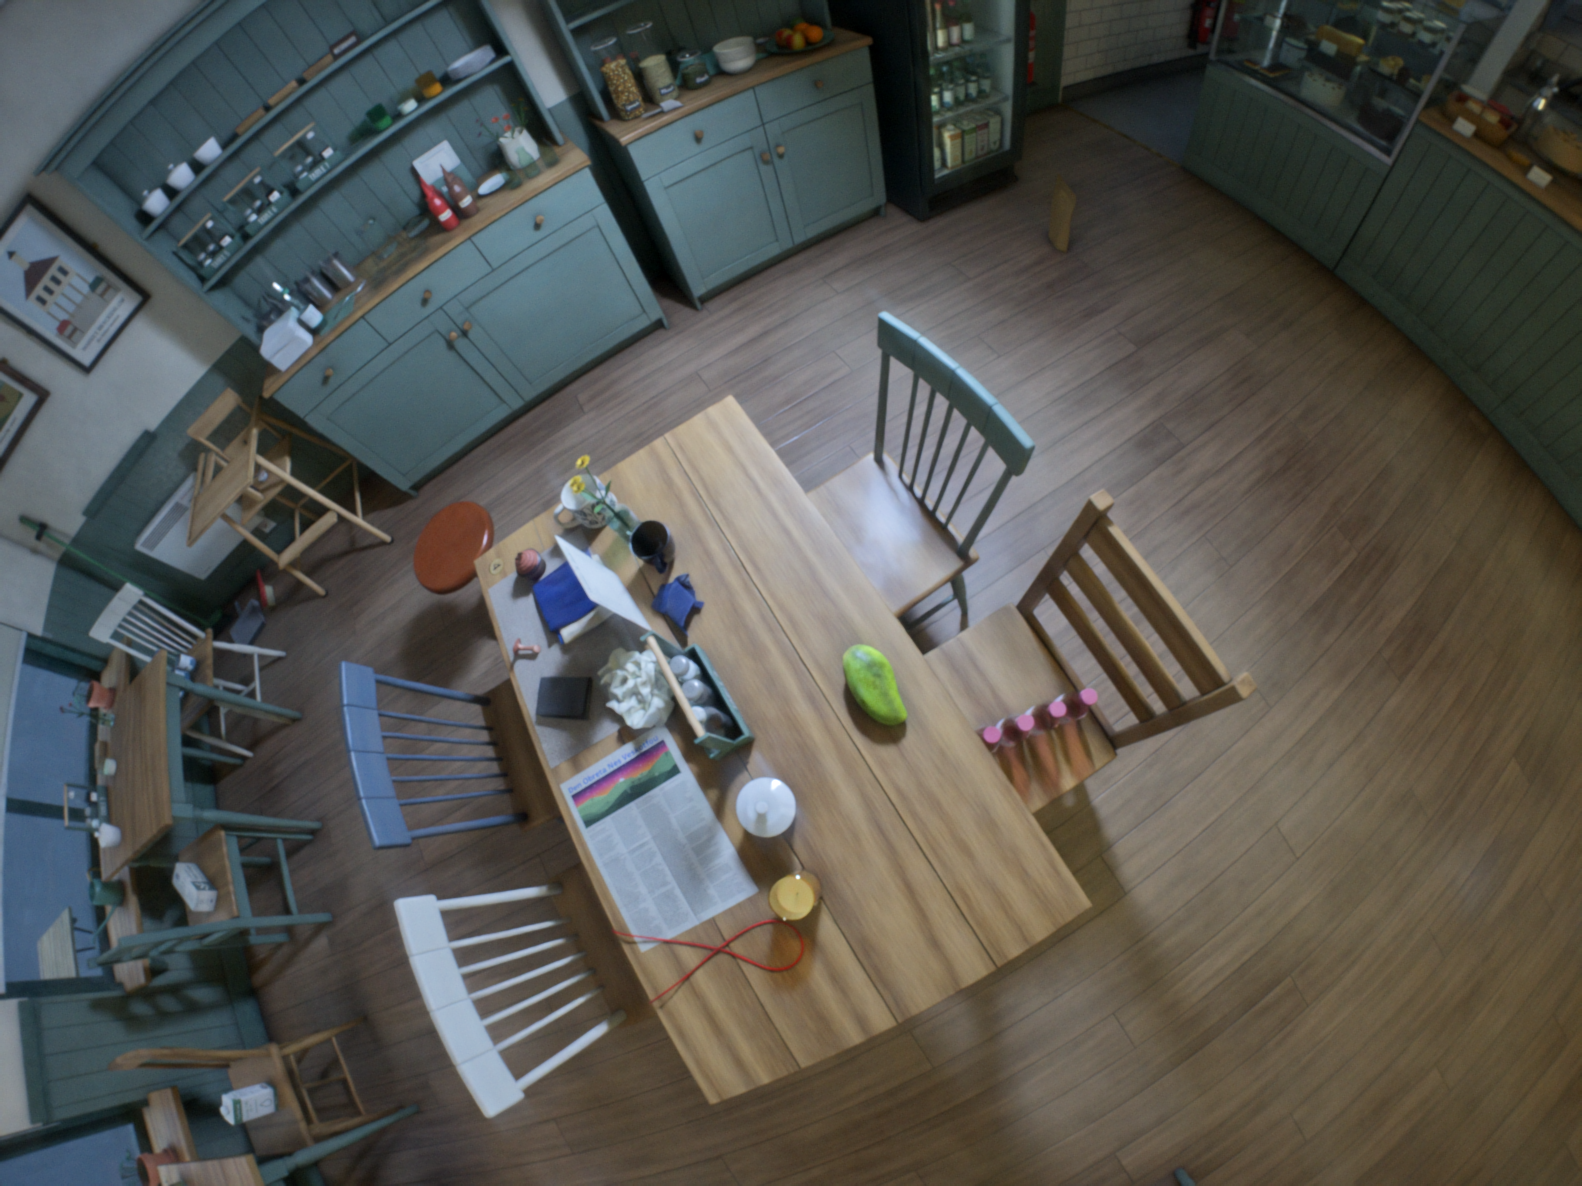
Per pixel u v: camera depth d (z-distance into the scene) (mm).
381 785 984
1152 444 1763
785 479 1130
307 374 1673
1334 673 1339
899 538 1349
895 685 902
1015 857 790
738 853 883
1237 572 1538
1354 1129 777
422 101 1403
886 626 976
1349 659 1338
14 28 491
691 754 963
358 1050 1493
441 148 1603
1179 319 1927
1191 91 2576
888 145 2182
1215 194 2164
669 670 846
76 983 995
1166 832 1327
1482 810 1007
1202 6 2176
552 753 1015
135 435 1638
